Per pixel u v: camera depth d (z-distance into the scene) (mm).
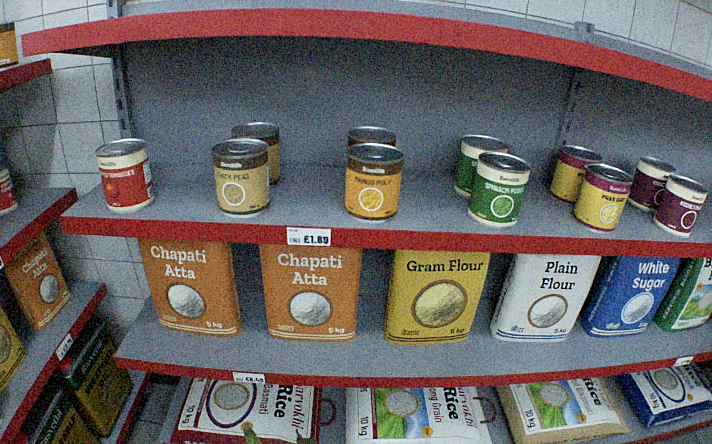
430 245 694
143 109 850
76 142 903
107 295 1172
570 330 1043
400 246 693
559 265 881
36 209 795
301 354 925
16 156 905
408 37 517
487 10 790
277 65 820
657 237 730
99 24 476
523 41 519
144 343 895
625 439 1117
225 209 680
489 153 733
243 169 639
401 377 881
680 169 968
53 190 891
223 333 937
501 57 822
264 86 843
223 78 828
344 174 889
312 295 878
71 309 957
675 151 939
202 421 1031
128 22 480
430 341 972
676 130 907
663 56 804
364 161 642
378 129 822
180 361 863
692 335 1014
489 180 677
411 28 510
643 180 831
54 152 911
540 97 869
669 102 866
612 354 956
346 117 888
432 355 949
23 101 828
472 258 868
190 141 899
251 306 1061
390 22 506
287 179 845
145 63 795
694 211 705
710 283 930
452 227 703
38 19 725
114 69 778
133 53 780
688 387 1171
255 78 833
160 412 1279
